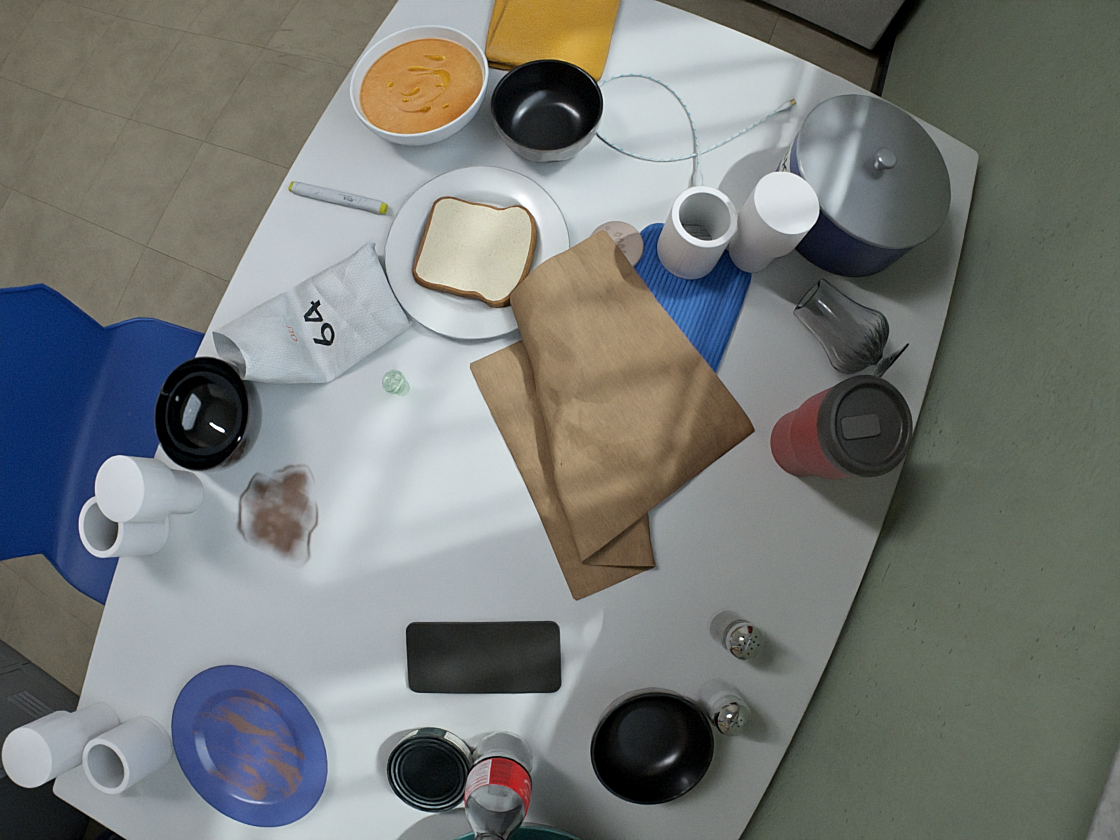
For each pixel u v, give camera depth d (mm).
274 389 695
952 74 957
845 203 609
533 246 694
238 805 629
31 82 1542
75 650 1360
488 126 729
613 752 642
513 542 678
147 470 566
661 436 673
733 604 671
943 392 685
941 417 669
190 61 1538
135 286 1463
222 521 679
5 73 1547
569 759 652
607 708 616
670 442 672
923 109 1074
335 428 690
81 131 1519
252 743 647
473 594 672
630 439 664
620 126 729
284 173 1492
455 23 747
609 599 671
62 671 1353
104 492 547
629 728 648
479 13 748
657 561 676
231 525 678
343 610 669
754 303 706
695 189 620
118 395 968
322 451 688
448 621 669
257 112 1514
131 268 1468
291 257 712
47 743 521
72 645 1361
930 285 710
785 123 731
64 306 843
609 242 695
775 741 653
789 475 685
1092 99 515
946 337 723
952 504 580
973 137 802
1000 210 667
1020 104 671
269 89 1522
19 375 808
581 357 644
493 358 694
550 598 672
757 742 654
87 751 559
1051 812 301
